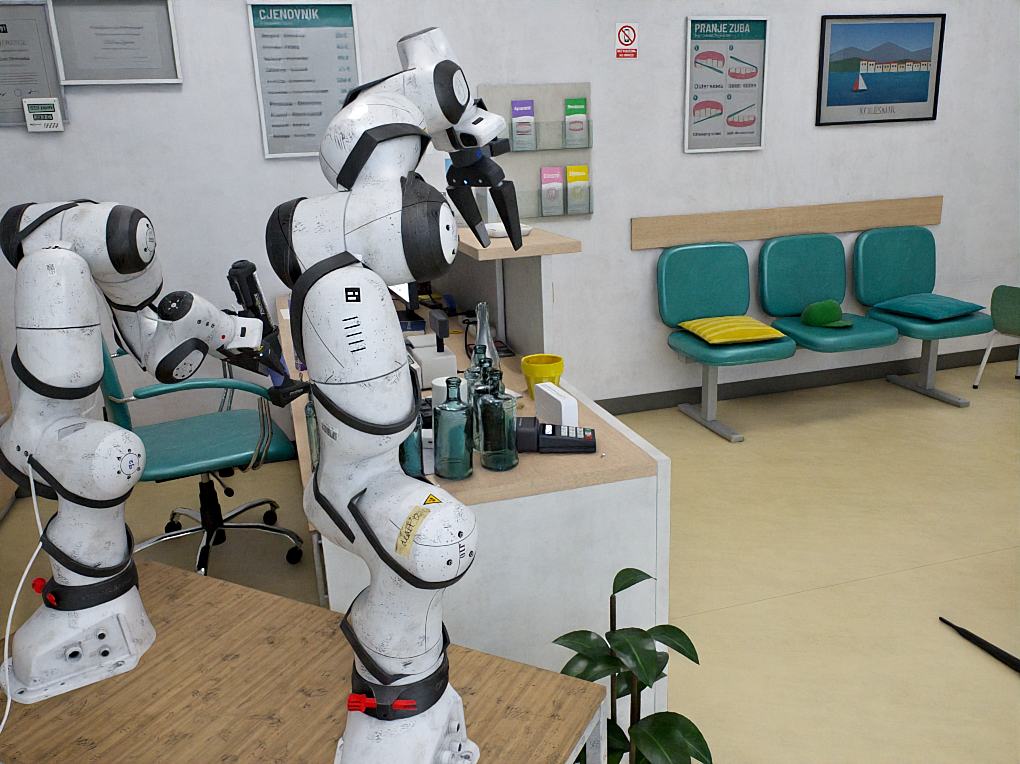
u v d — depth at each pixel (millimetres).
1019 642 2256
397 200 906
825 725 1979
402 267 914
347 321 856
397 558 905
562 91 3689
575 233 3892
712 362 3632
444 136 1327
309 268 880
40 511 3364
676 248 3958
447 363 2149
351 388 876
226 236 3470
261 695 1211
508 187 1373
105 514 1239
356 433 894
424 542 887
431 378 2148
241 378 3638
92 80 3162
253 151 3413
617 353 4115
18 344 1188
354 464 946
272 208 3491
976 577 2582
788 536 2889
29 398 1198
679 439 3831
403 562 902
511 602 1623
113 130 3253
